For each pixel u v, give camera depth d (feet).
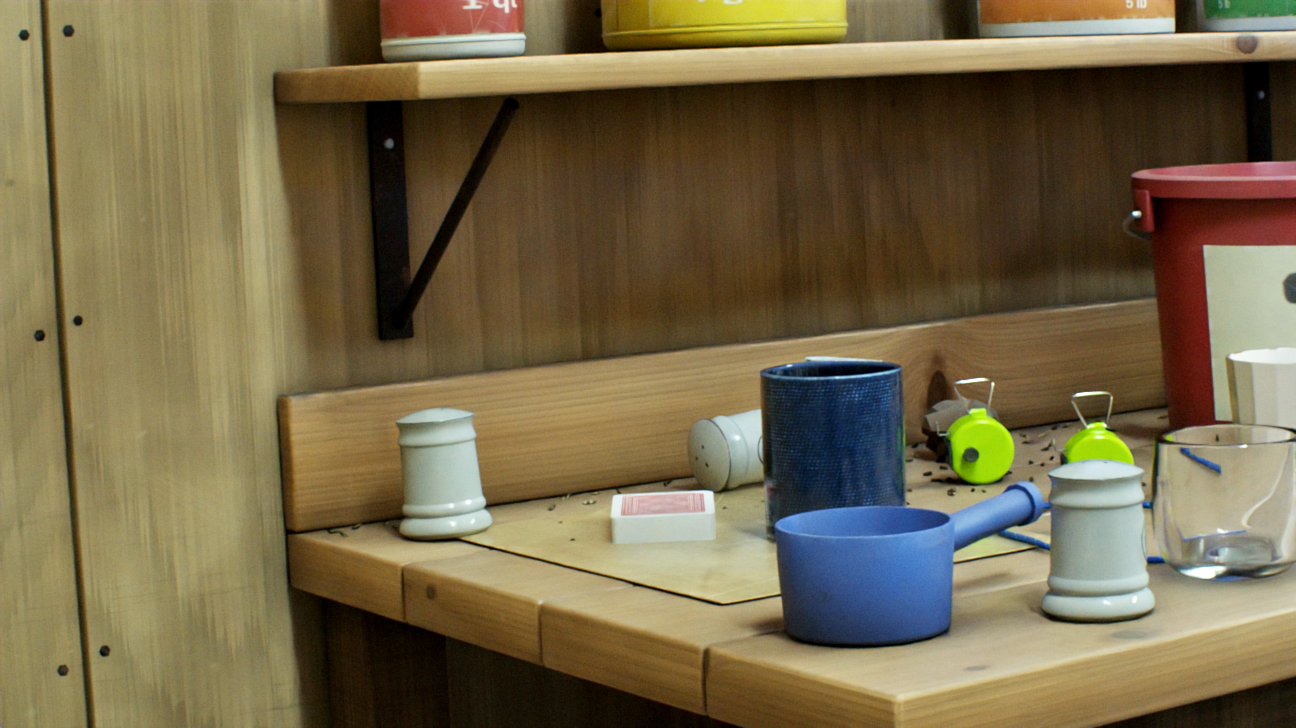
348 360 5.925
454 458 5.642
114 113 5.591
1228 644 4.479
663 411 6.300
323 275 5.879
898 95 6.701
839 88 6.600
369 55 5.905
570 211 6.208
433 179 6.011
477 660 6.148
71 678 5.613
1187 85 7.241
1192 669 4.436
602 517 5.813
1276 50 6.504
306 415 5.803
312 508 5.824
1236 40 6.426
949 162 6.802
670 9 5.727
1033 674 4.241
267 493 5.838
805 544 4.454
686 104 6.361
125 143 5.609
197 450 5.743
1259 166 6.724
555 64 5.398
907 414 6.692
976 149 6.847
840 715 4.218
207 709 5.790
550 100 6.161
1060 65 6.121
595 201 6.242
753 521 5.676
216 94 5.714
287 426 5.795
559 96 6.173
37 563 5.558
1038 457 6.415
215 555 5.780
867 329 6.624
